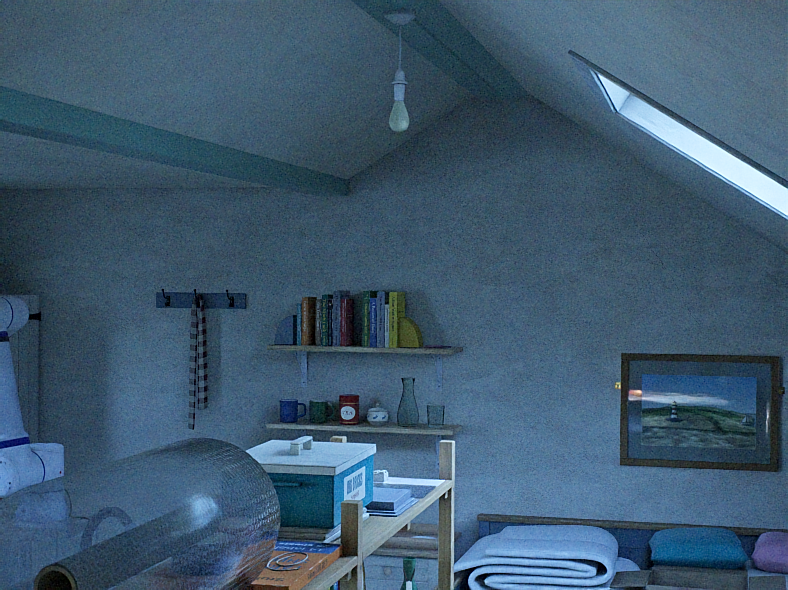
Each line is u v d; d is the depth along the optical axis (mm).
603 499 5351
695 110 2396
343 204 5595
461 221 5474
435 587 4575
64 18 2715
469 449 5481
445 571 3068
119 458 5861
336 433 5618
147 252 5815
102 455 5881
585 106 4078
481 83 4958
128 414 5848
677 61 1937
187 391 5779
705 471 5252
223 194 5725
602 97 3228
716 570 4751
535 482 5416
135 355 5835
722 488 5237
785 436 5177
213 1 3061
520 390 5426
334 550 2183
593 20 2063
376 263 5564
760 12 1277
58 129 3090
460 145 5470
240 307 5694
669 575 4732
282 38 3547
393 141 5405
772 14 1254
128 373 5845
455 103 5396
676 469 5279
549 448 5400
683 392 5256
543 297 5397
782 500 5183
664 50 1909
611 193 5325
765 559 4799
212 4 3073
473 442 5476
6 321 4947
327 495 2296
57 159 4363
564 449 5386
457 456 5493
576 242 5361
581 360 5364
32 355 5869
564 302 5377
